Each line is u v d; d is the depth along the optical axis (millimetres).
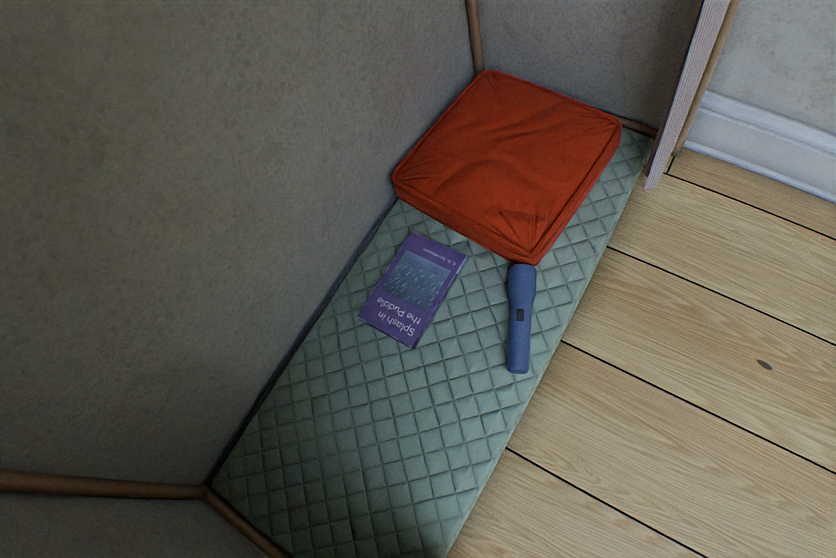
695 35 538
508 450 701
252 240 609
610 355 729
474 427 685
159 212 471
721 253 760
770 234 756
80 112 363
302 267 733
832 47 570
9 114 315
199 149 486
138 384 539
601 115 803
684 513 616
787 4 562
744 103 730
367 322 767
